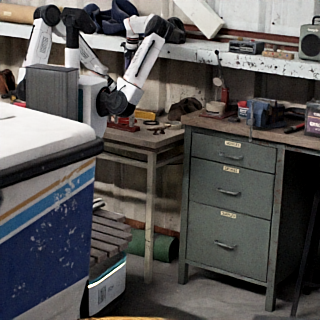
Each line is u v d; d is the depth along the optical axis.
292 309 3.907
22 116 2.319
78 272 2.364
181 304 4.056
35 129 2.195
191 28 4.485
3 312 2.091
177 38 4.222
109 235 2.828
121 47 4.373
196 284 4.287
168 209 4.848
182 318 3.913
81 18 3.581
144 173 4.897
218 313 3.975
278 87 4.272
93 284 3.680
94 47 4.477
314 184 4.157
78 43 3.657
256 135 3.807
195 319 3.907
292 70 3.837
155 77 4.699
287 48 4.186
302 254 3.863
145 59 3.591
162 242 4.529
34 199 2.095
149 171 4.112
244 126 3.855
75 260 2.335
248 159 3.889
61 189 2.192
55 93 3.501
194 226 4.153
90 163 2.290
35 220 2.120
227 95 4.079
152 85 4.723
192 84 4.571
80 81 3.620
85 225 2.340
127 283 4.271
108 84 4.107
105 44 4.430
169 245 4.504
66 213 2.240
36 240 2.144
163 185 4.871
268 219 3.898
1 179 1.929
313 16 4.068
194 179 4.091
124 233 2.832
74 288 2.373
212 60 4.072
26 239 2.104
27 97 3.570
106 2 4.783
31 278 2.164
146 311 3.971
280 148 3.778
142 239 4.579
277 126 3.840
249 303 4.091
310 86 4.176
